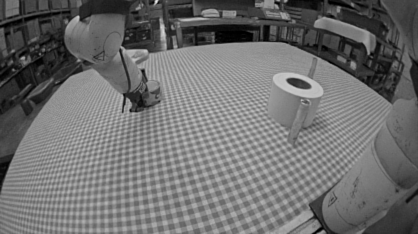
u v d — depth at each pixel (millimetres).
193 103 528
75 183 277
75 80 822
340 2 1792
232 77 682
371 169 110
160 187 294
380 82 1834
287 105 391
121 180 301
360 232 162
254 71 737
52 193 238
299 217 196
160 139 401
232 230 225
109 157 349
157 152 367
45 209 197
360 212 114
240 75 699
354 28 980
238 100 536
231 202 268
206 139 399
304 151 351
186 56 951
